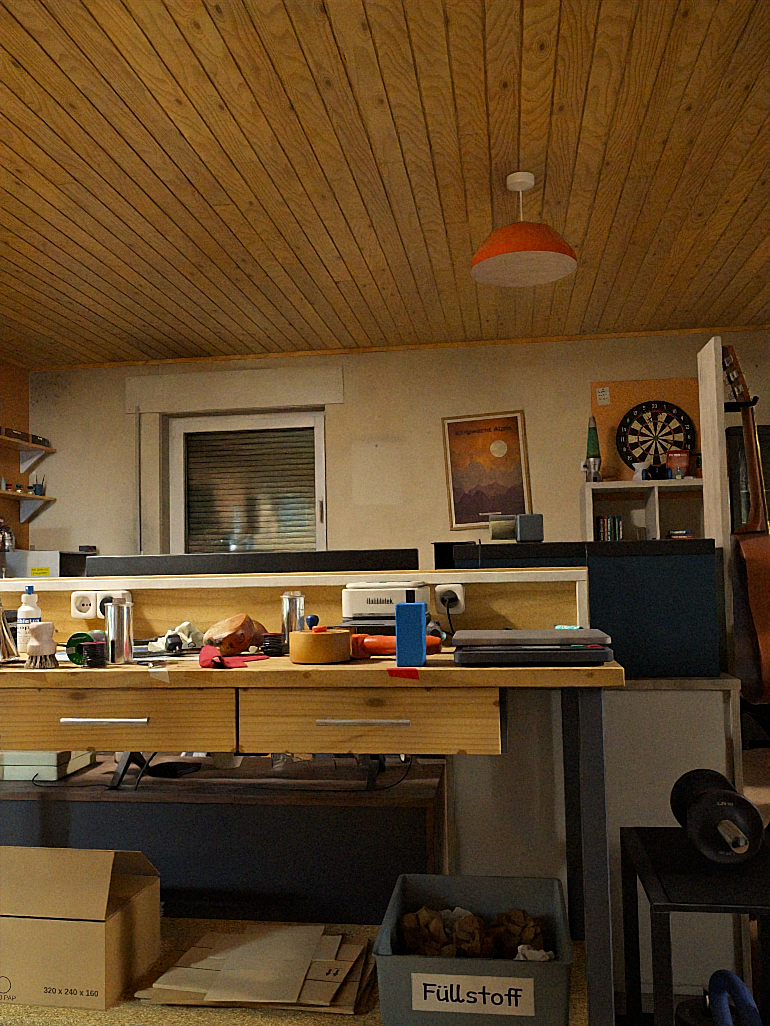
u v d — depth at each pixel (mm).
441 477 5358
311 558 2258
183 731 1504
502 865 2006
